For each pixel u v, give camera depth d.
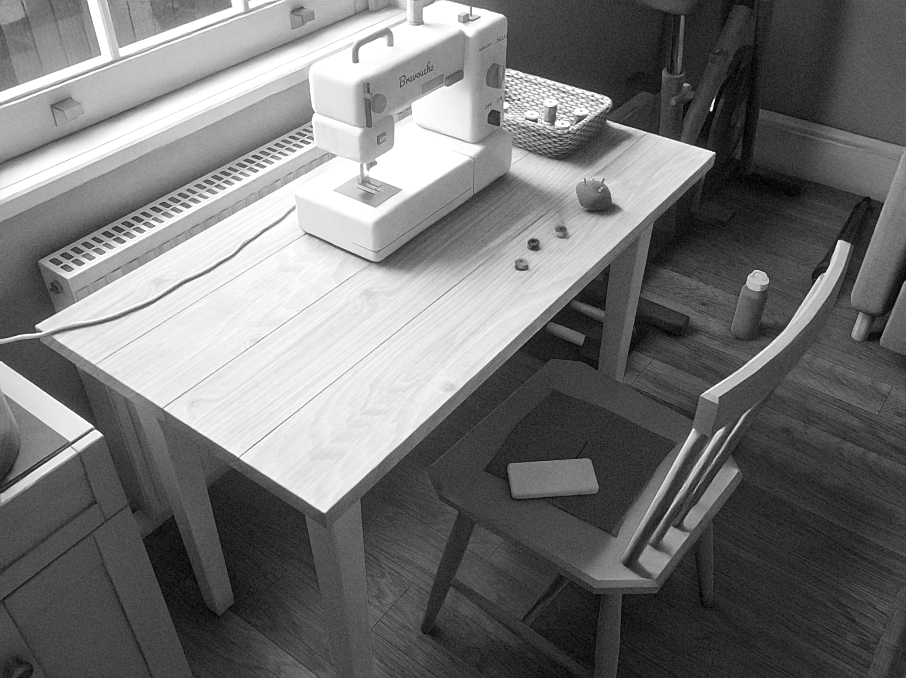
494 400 2.211
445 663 1.653
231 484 1.998
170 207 1.518
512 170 1.619
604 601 1.335
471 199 1.538
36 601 1.143
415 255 1.403
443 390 1.156
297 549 1.858
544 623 1.718
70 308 1.297
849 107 2.882
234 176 1.603
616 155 1.663
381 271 1.368
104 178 1.476
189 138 1.589
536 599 1.760
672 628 1.709
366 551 1.853
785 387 2.245
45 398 1.176
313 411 1.126
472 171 1.491
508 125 1.659
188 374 1.182
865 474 2.015
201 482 1.514
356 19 1.898
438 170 1.445
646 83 2.479
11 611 1.115
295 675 1.635
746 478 2.007
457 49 1.386
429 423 1.125
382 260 1.392
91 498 1.161
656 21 3.055
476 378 1.187
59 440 1.112
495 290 1.328
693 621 1.720
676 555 1.297
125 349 1.224
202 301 1.310
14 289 1.419
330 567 1.252
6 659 1.140
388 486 1.992
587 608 1.744
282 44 1.780
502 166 1.569
